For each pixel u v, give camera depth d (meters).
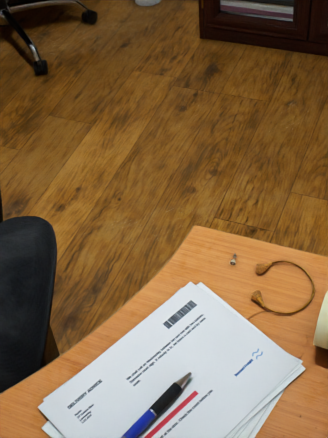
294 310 0.716
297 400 0.643
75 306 1.660
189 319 0.715
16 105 2.277
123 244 1.790
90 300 1.669
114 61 2.414
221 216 1.831
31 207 1.921
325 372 0.661
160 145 2.064
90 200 1.920
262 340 0.689
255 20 2.337
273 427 0.626
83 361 0.694
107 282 1.704
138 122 2.154
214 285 0.748
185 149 2.041
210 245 0.790
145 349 0.693
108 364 0.684
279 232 1.772
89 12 2.580
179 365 0.677
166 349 0.691
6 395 0.674
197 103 2.197
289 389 0.652
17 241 0.853
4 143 2.138
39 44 2.541
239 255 0.776
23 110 2.253
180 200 1.888
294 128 2.065
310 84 2.216
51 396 0.664
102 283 1.703
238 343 0.689
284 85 2.225
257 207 1.843
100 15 2.654
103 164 2.025
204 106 2.182
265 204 1.849
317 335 0.651
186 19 2.576
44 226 0.881
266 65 2.314
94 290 1.690
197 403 0.646
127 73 2.354
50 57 2.470
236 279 0.752
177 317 0.718
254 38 2.386
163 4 2.672
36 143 2.124
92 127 2.156
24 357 0.741
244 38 2.402
